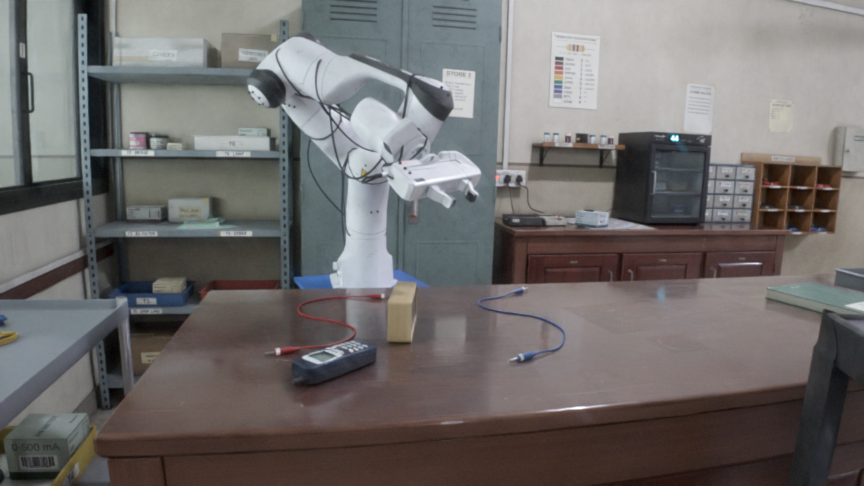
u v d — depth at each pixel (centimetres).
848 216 367.3
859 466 83.6
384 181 140.1
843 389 62.1
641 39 314.1
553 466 68.1
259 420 61.2
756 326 100.8
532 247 262.3
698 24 320.2
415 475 64.4
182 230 241.3
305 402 66.4
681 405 69.8
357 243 147.0
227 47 239.6
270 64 125.6
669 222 291.1
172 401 64.6
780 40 333.9
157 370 73.6
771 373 77.7
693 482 76.0
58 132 271.2
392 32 238.3
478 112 251.6
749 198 316.7
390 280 153.6
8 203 175.0
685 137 285.2
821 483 64.2
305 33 130.9
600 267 270.6
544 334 94.9
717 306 115.0
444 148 251.0
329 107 124.0
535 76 304.6
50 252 206.7
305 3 229.0
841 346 56.3
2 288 169.2
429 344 88.5
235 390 68.7
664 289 129.7
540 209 317.4
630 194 302.9
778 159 345.8
